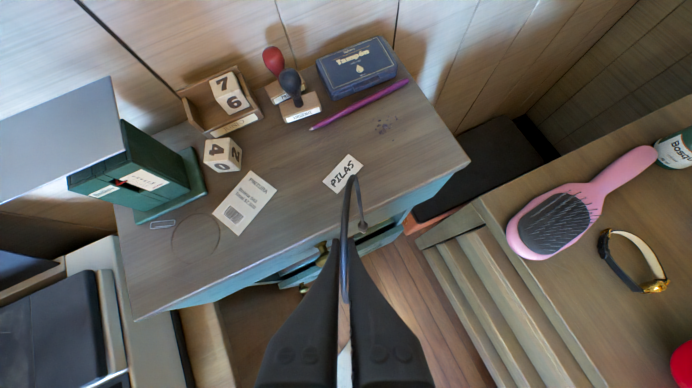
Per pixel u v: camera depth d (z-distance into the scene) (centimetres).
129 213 29.3
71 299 30.6
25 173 18.3
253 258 26.6
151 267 27.2
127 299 35.0
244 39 28.9
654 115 34.0
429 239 60.8
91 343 28.9
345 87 29.9
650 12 60.3
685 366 23.2
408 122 29.9
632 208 30.8
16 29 20.4
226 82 27.4
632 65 67.4
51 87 24.9
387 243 95.3
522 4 44.3
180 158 29.5
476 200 33.6
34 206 37.0
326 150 29.7
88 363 28.3
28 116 19.8
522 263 30.2
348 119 30.6
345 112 30.2
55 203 38.2
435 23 39.4
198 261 27.0
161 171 24.7
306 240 27.0
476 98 70.7
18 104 25.0
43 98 25.5
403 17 35.7
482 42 48.9
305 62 35.3
